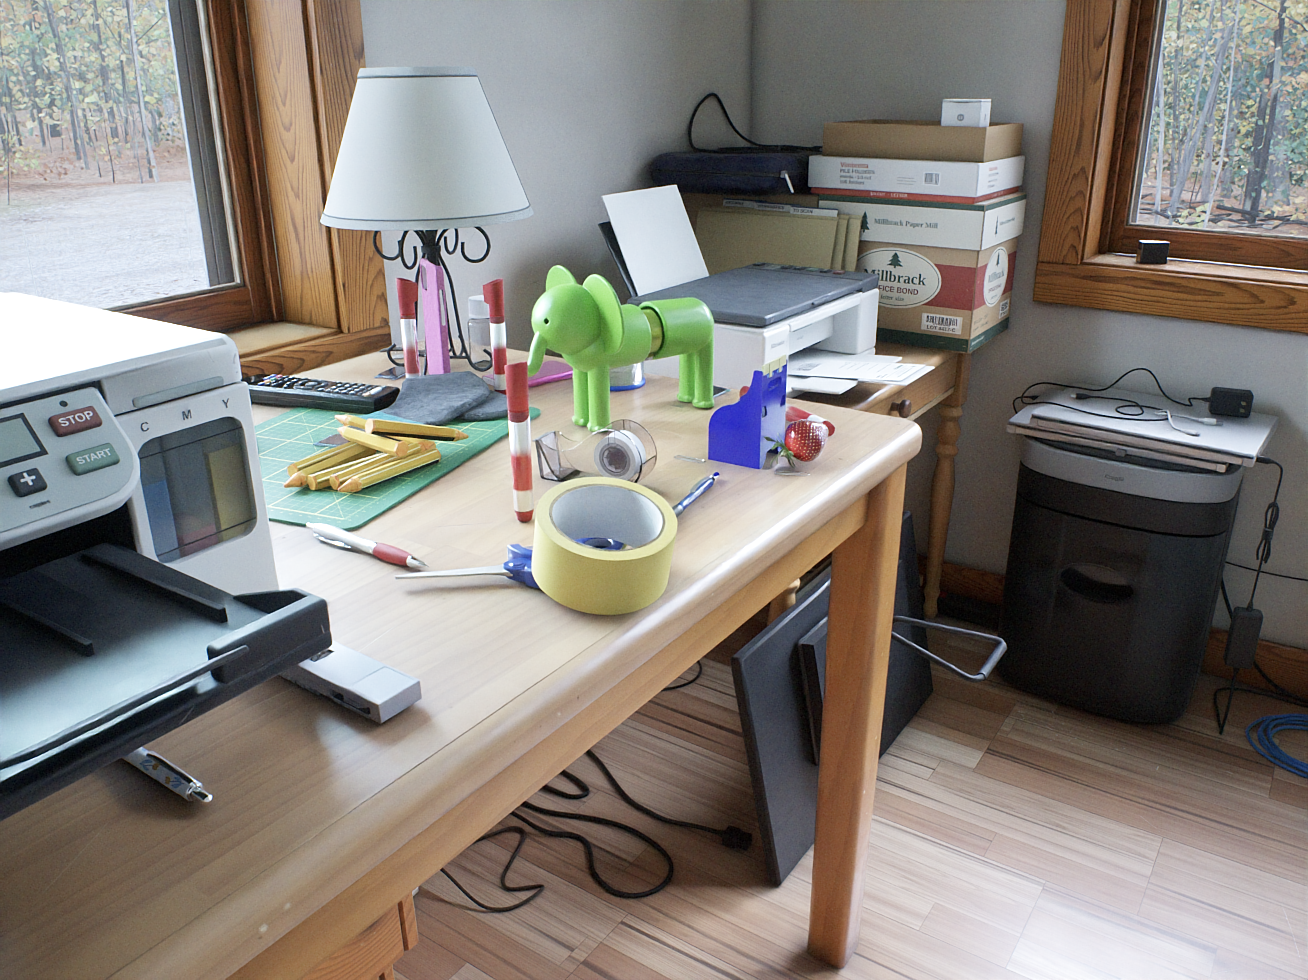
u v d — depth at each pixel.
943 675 2.017
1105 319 1.926
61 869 0.482
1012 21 1.857
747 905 1.457
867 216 1.840
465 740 0.582
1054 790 1.684
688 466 0.988
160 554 0.634
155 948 0.438
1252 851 1.537
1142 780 1.703
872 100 2.050
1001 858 1.538
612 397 1.204
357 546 0.811
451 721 0.598
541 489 0.936
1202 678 1.992
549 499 0.736
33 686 0.466
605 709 0.748
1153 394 1.918
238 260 1.433
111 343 0.627
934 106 1.985
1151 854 1.538
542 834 1.600
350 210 1.157
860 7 2.005
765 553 0.838
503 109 1.600
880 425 1.100
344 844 0.508
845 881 1.292
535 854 1.558
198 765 0.559
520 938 1.403
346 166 1.167
